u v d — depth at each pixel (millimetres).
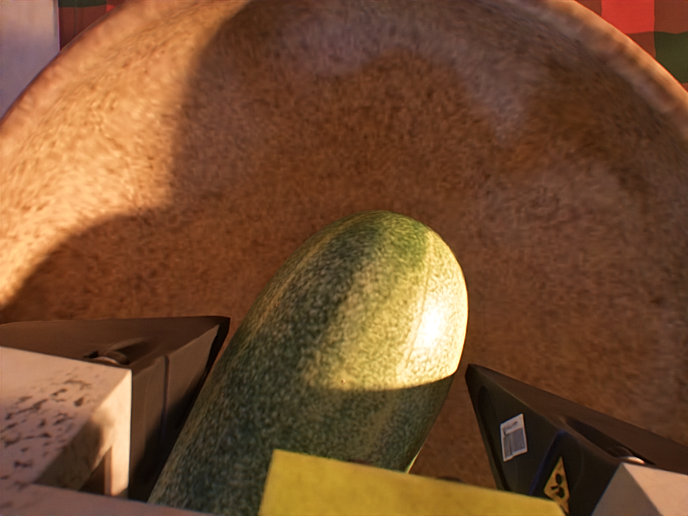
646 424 140
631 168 130
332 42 143
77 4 188
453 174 160
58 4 188
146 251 164
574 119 134
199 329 103
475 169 157
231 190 167
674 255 130
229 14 128
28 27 190
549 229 154
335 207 169
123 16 109
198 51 138
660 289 136
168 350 80
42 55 190
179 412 95
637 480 61
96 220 154
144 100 142
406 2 126
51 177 137
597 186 141
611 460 67
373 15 134
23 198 132
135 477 72
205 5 118
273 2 127
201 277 171
